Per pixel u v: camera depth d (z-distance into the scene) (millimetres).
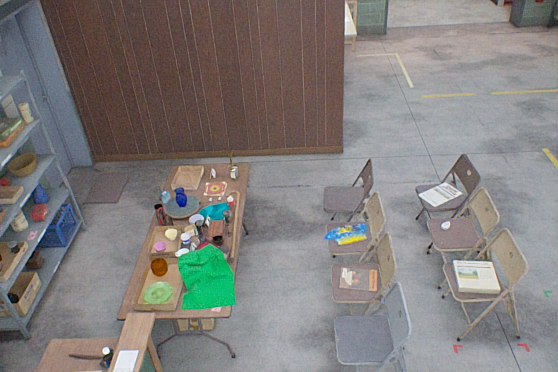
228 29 5205
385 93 7357
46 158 4546
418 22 9871
